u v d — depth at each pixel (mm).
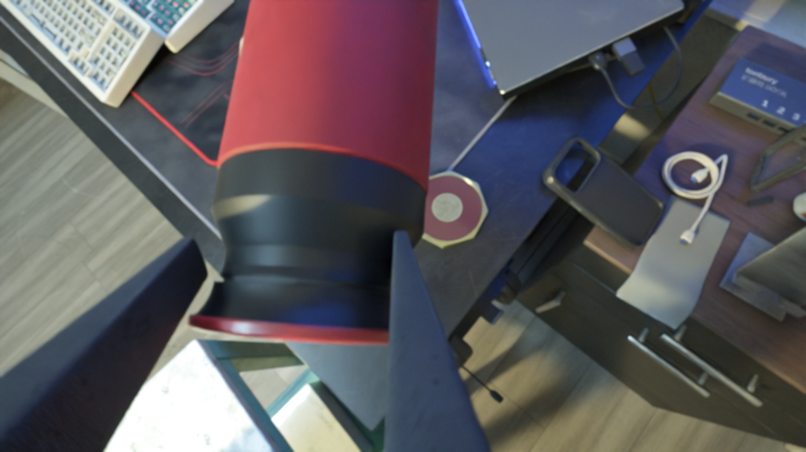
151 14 627
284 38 111
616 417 1025
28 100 1682
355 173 103
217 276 1299
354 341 94
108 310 85
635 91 520
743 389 480
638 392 951
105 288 1335
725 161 503
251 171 103
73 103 638
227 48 628
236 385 478
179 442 444
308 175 100
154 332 94
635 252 489
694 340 529
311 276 100
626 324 655
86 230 1423
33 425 64
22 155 1582
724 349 491
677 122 540
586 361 1078
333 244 103
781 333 440
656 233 491
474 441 56
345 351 453
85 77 617
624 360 823
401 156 113
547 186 490
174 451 441
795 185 492
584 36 475
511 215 483
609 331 743
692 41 775
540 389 1069
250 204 102
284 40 111
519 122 526
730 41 729
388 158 109
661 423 1008
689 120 539
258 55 114
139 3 654
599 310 691
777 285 431
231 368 501
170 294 101
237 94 117
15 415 63
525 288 988
